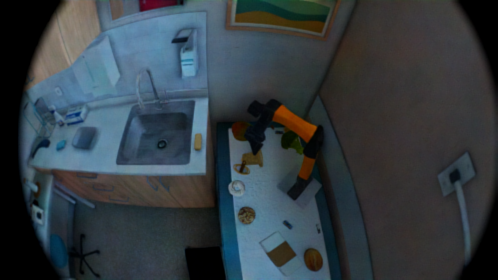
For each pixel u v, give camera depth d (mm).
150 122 1039
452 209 289
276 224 960
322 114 1172
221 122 1290
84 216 1175
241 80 1078
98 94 816
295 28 811
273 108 772
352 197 862
